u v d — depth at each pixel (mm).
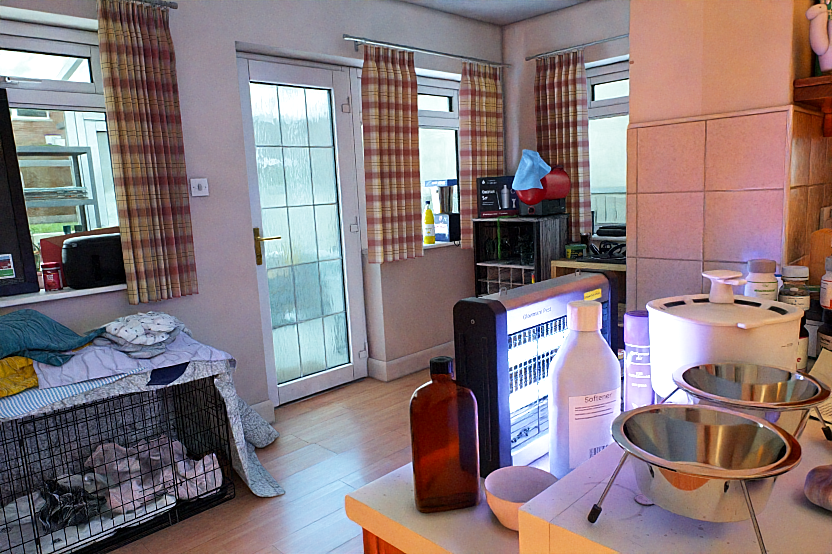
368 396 3584
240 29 2959
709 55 1223
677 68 1272
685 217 1298
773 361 805
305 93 3474
